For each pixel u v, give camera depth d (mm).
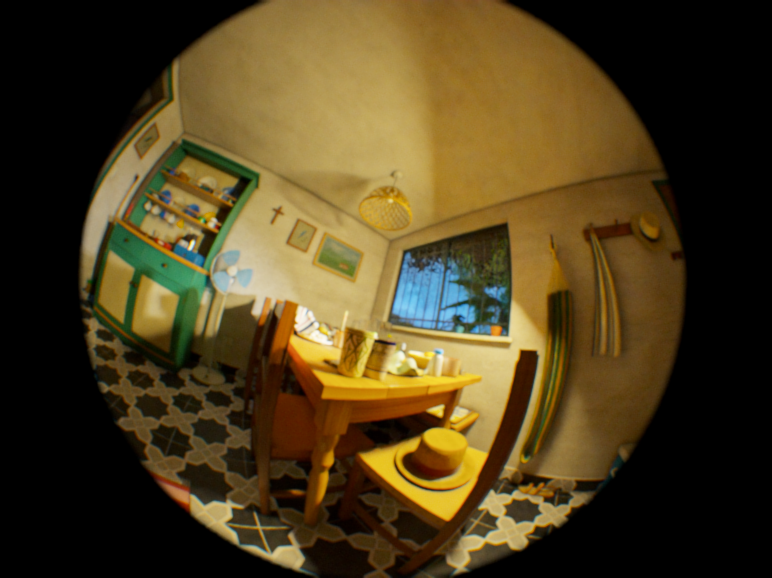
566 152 601
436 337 1451
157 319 580
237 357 1268
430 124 909
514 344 934
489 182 1212
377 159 1327
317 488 267
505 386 856
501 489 385
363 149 1246
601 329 461
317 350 604
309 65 524
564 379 536
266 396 328
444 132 938
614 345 353
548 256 914
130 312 375
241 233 1408
